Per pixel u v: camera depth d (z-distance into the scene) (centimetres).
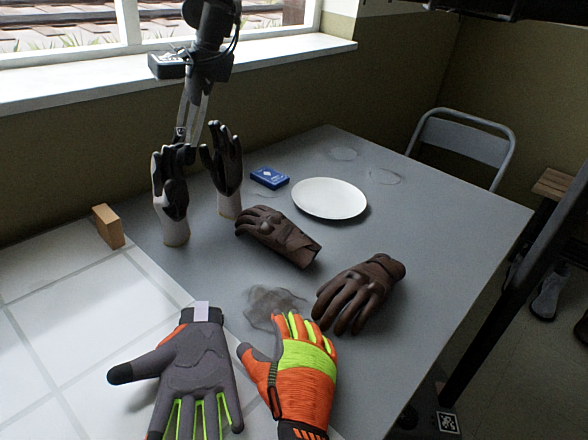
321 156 121.9
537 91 191.6
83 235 80.6
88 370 56.7
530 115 197.7
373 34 144.6
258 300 70.9
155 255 78.1
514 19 58.4
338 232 90.3
